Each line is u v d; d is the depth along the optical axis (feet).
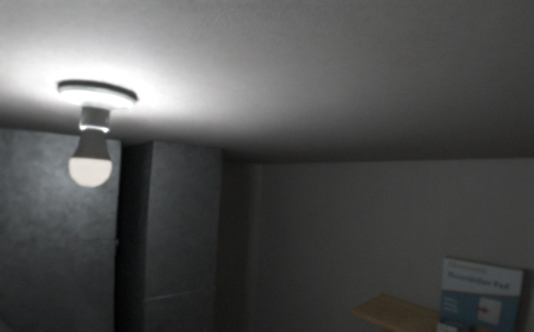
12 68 1.005
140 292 3.270
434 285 3.679
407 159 3.972
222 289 6.293
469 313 3.005
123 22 0.697
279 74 1.028
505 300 2.718
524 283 2.828
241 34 0.751
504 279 2.759
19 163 2.787
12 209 2.727
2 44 0.784
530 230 2.863
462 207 3.513
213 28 0.725
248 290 6.727
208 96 1.359
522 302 2.804
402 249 4.112
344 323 4.766
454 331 2.806
